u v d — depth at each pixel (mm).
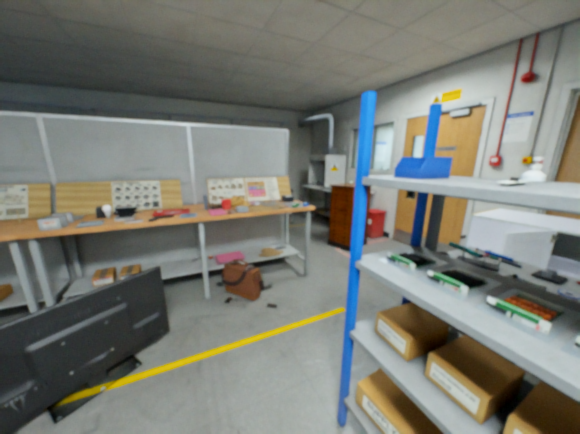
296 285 2545
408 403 997
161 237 2581
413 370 845
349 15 1974
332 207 3624
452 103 2964
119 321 1448
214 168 2660
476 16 1972
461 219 3008
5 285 1954
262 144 2837
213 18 2024
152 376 1461
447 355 790
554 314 601
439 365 767
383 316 990
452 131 3000
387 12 1935
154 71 3249
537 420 589
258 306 2175
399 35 2290
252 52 2673
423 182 657
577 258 1968
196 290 2437
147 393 1353
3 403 1062
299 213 6020
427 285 769
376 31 2221
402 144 3670
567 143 2214
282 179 3003
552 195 427
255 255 2833
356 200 912
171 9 1906
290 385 1409
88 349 1325
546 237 1652
